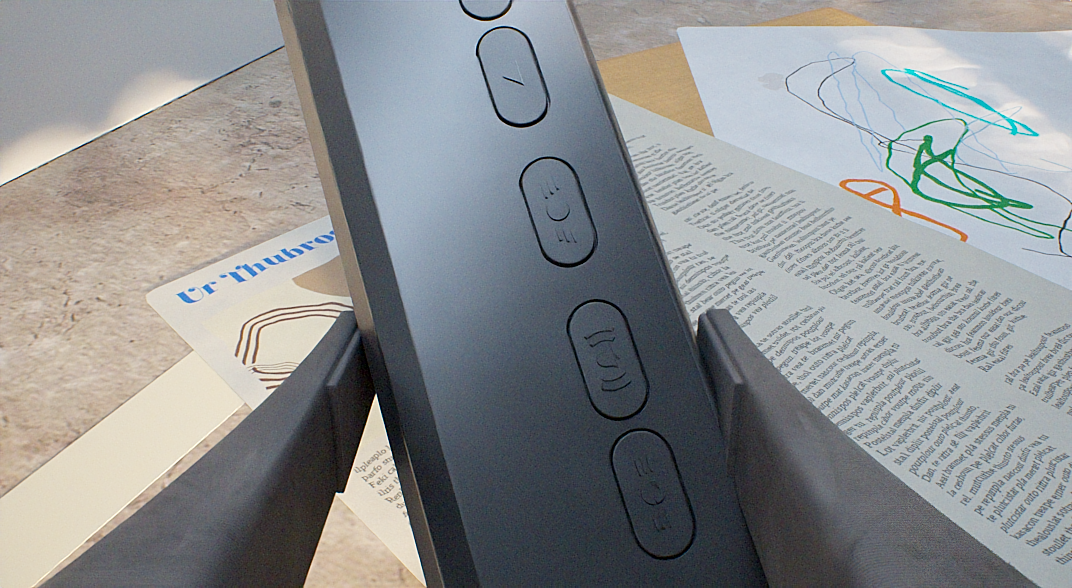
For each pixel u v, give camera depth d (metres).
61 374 0.259
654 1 0.501
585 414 0.120
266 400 0.106
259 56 0.436
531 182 0.129
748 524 0.111
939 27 0.472
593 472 0.118
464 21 0.136
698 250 0.302
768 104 0.390
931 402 0.244
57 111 0.353
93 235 0.316
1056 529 0.211
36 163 0.351
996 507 0.216
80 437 0.240
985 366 0.256
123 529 0.080
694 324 0.273
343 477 0.117
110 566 0.075
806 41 0.445
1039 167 0.347
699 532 0.116
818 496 0.086
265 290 0.290
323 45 0.136
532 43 0.135
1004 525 0.212
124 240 0.313
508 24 0.136
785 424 0.100
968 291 0.283
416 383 0.121
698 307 0.278
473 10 0.136
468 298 0.124
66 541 0.213
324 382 0.113
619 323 0.123
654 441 0.119
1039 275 0.292
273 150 0.365
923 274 0.290
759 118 0.379
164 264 0.302
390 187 0.129
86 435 0.240
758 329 0.270
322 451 0.110
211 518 0.082
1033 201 0.328
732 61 0.426
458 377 0.121
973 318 0.273
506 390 0.121
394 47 0.135
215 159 0.359
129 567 0.075
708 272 0.292
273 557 0.089
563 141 0.131
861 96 0.396
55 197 0.336
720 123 0.375
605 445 0.119
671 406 0.120
